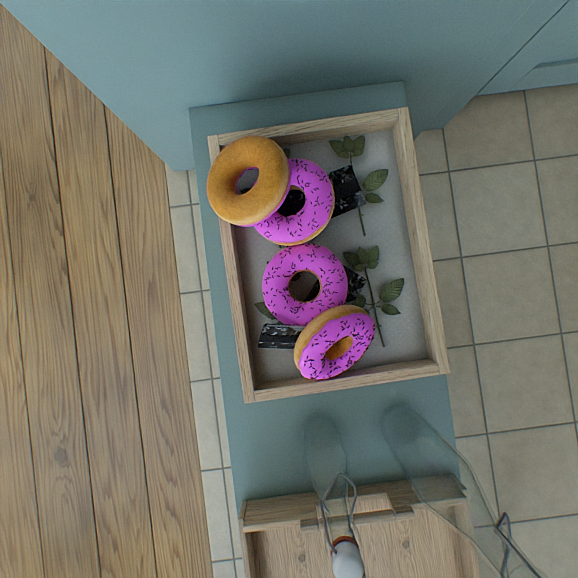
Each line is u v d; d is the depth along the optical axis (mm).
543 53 474
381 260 402
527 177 689
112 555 665
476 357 678
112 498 669
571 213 687
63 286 682
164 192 688
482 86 543
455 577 436
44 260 684
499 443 672
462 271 683
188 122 501
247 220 328
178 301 681
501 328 679
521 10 360
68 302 681
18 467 671
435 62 432
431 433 448
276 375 397
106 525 667
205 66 383
